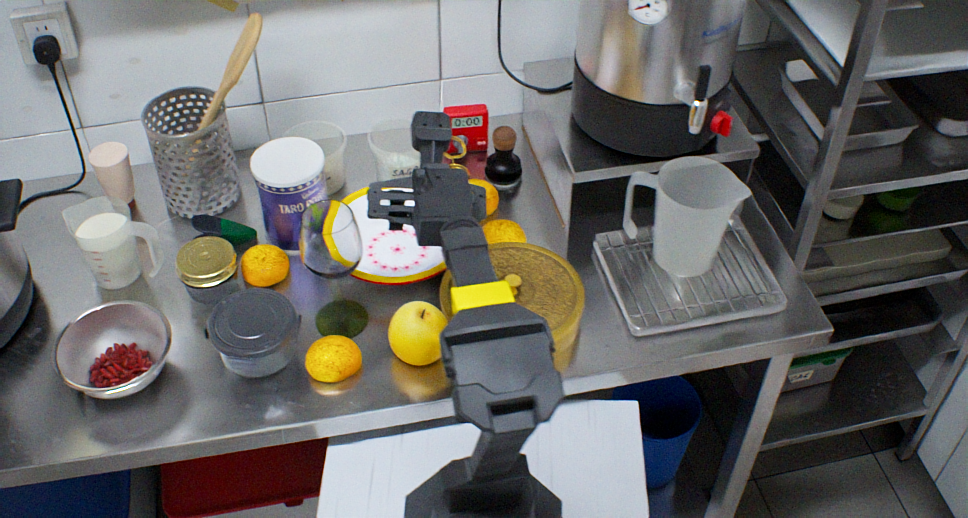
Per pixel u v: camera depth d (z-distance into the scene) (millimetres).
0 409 1300
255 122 1673
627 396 1971
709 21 1314
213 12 1514
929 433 2166
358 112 1708
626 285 1469
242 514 1623
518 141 1717
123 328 1370
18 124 1568
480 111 1639
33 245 1527
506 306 950
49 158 1628
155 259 1425
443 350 907
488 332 930
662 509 1939
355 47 1615
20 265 1379
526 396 882
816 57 1485
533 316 939
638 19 1306
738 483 1735
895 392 2106
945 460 2116
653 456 1868
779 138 1600
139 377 1261
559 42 1698
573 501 1291
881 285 1774
